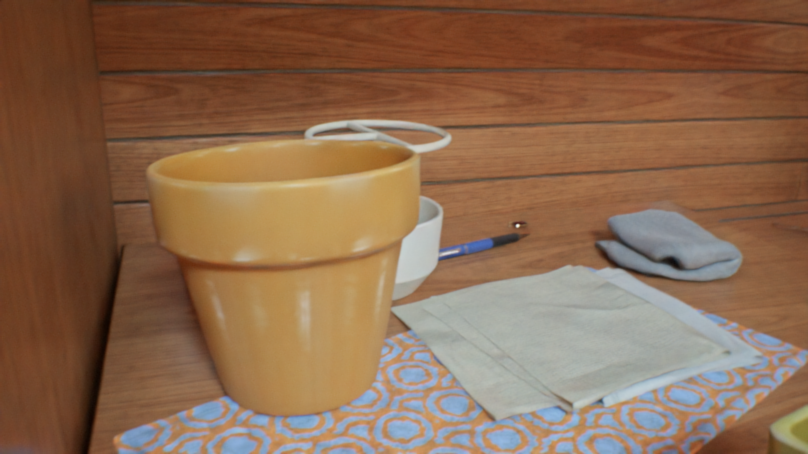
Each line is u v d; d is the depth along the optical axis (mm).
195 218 284
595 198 735
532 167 695
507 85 655
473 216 682
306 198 278
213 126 573
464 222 663
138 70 538
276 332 308
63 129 343
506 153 679
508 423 338
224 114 572
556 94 676
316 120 602
